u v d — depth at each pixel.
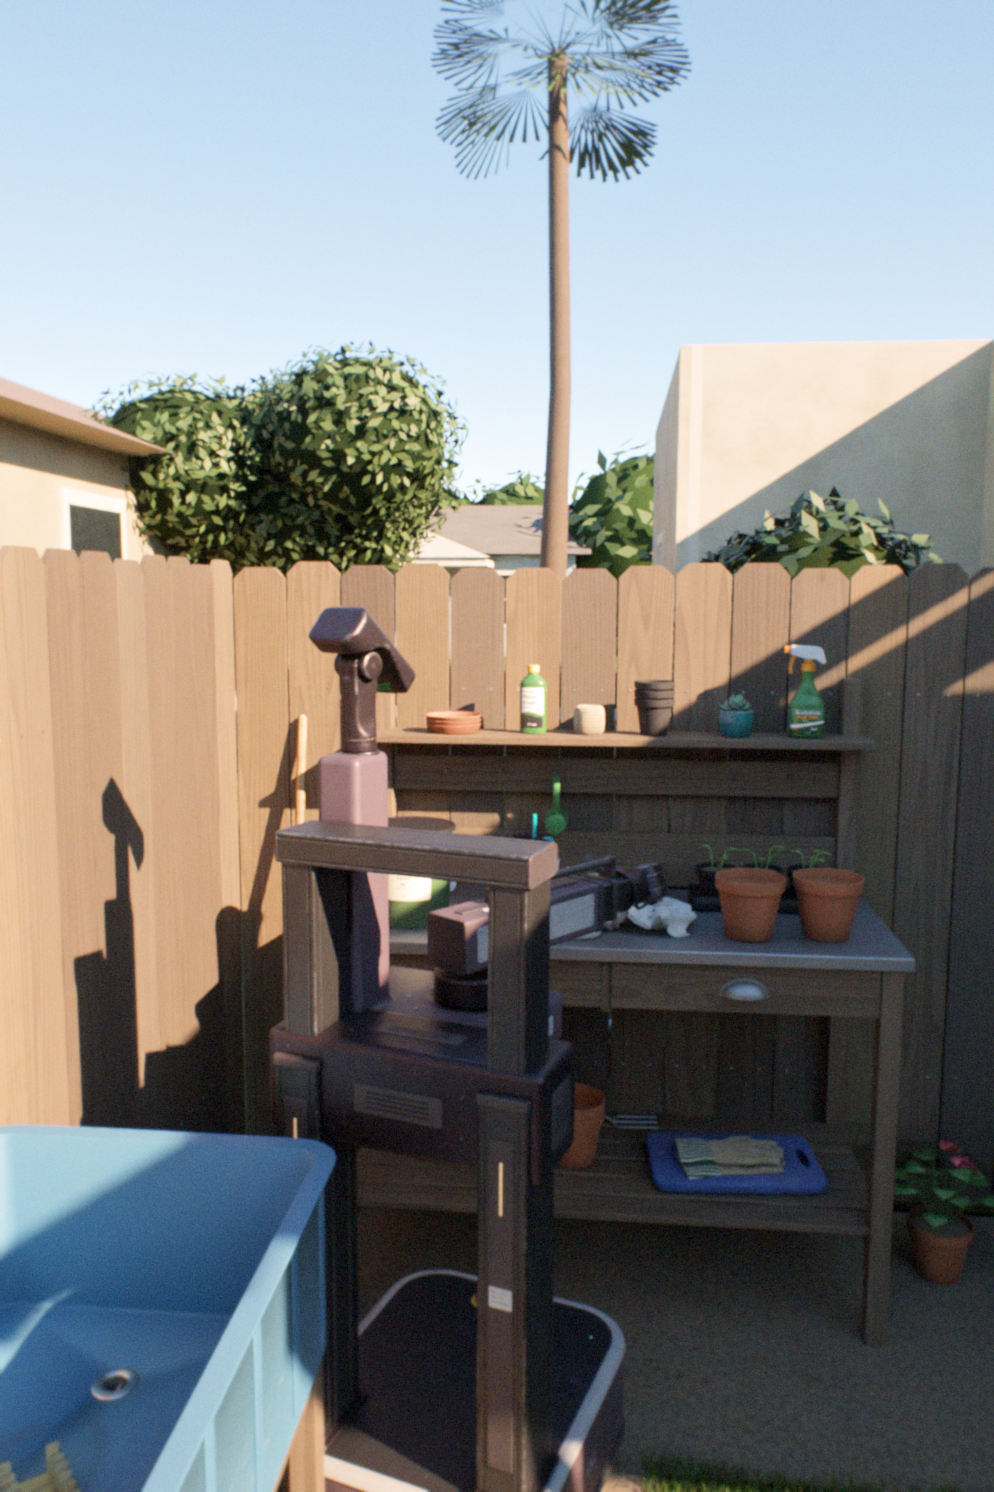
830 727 2.834
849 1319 2.528
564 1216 2.481
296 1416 1.505
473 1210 2.500
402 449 9.205
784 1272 2.704
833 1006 2.356
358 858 1.671
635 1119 2.916
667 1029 2.972
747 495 7.538
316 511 9.779
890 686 2.808
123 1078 2.313
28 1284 1.738
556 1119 1.647
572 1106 1.719
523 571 2.862
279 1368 1.420
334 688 2.948
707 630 2.835
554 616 2.868
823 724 2.717
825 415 7.426
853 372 7.376
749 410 7.470
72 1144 1.701
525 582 2.865
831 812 2.860
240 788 3.007
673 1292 2.624
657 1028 2.975
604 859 2.172
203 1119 2.787
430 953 1.906
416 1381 1.960
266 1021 3.081
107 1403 1.528
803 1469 2.092
